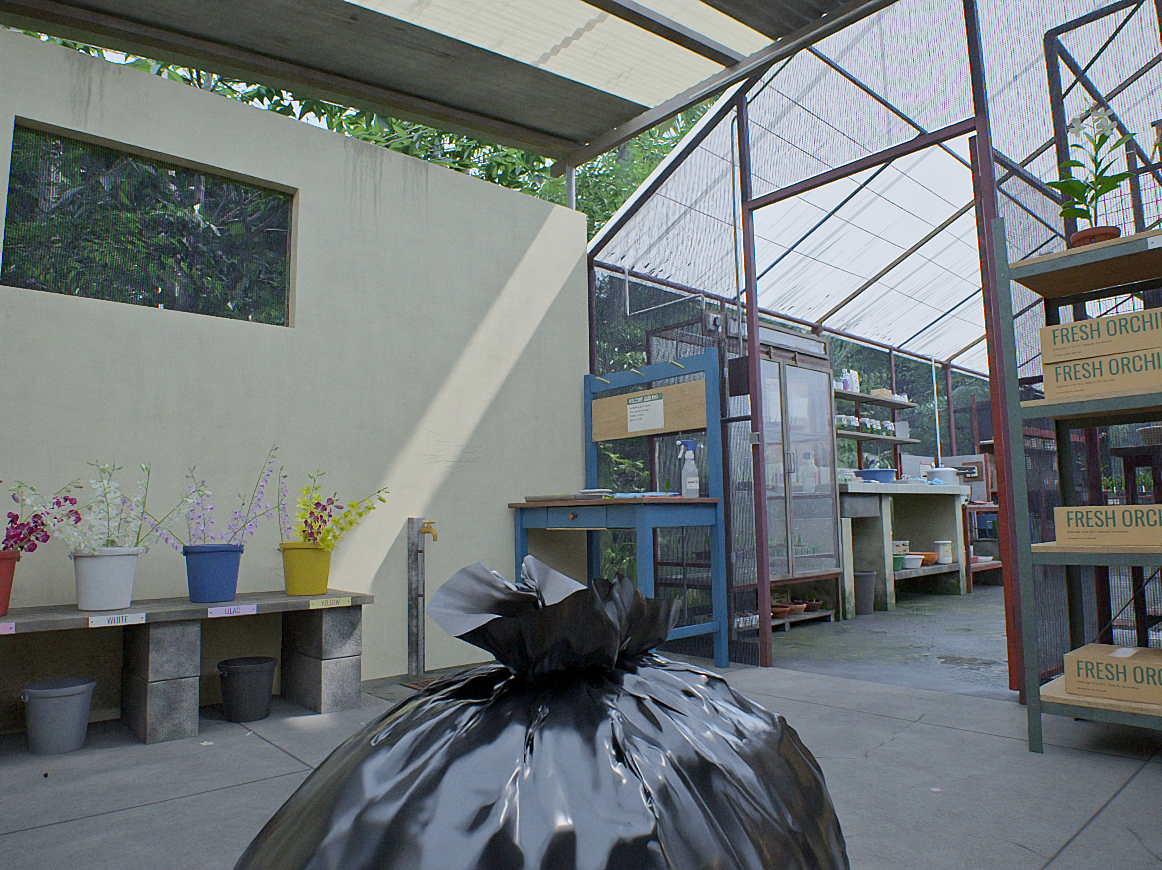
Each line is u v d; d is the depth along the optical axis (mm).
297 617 2801
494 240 3810
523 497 3787
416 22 3005
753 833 454
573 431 4046
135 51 2983
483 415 3672
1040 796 1696
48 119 2556
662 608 597
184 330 2804
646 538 3047
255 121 3049
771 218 4576
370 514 3237
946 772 1885
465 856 391
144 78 2777
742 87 3541
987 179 2696
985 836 1498
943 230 5326
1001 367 2631
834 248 5083
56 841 1531
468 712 480
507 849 395
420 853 396
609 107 3870
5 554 2134
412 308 3463
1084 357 2022
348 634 2689
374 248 3361
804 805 513
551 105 3797
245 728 2421
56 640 2447
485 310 3735
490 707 493
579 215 4220
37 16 2575
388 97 3445
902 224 5085
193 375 2812
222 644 2793
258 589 2899
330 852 416
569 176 4261
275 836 452
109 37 2862
